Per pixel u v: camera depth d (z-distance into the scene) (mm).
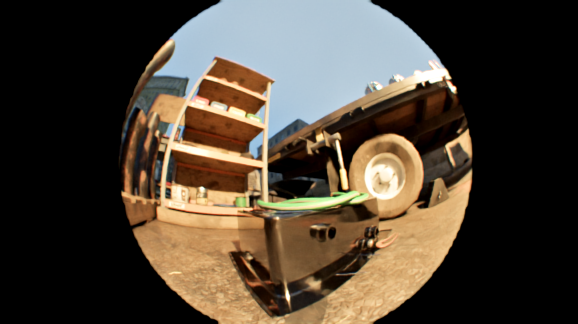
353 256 239
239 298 92
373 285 98
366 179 694
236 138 1410
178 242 232
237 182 1333
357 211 293
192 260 167
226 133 1275
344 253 223
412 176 460
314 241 190
